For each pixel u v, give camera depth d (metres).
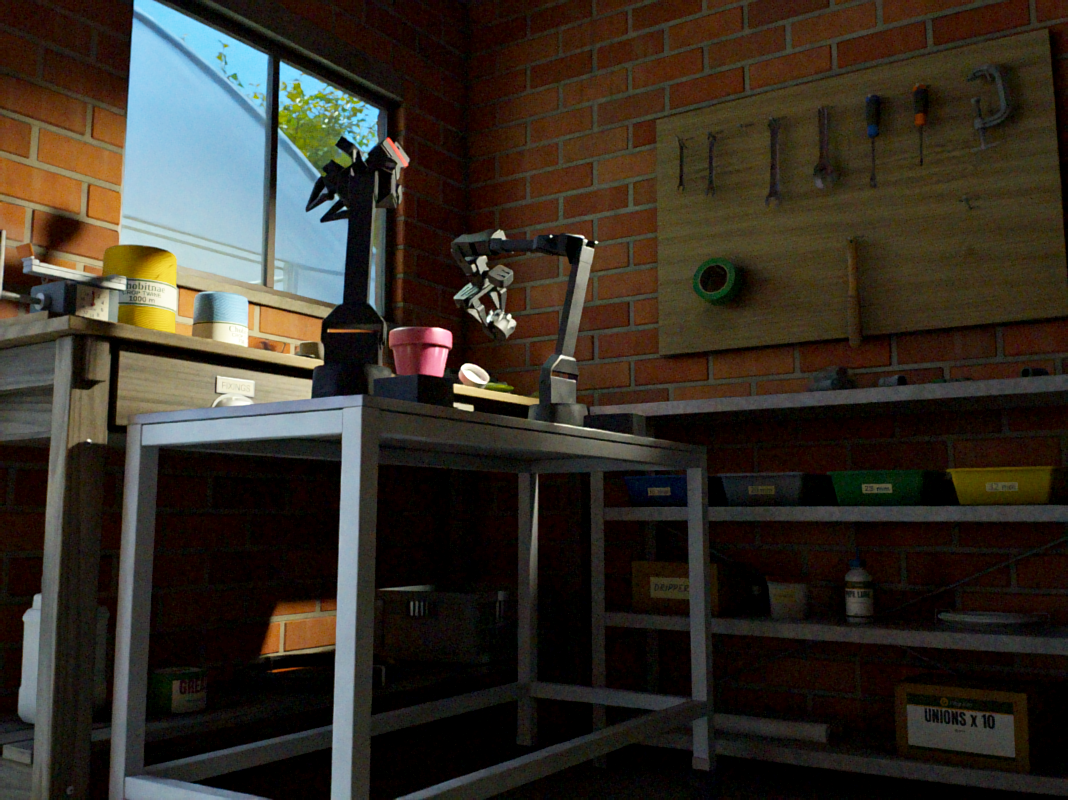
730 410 2.393
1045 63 2.347
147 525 1.592
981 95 2.418
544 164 3.117
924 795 2.240
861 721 2.442
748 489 2.377
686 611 2.456
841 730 2.327
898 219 2.491
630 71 2.988
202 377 1.775
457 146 3.256
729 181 2.743
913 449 2.444
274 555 2.523
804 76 2.695
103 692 1.818
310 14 2.759
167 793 1.477
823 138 2.579
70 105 2.154
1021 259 2.332
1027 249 2.328
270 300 2.551
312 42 2.760
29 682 1.740
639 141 2.942
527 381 3.062
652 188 2.904
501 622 2.539
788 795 2.245
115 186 2.234
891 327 2.472
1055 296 2.286
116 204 2.229
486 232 2.424
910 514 2.153
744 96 2.784
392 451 2.078
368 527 1.355
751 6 2.797
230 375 1.824
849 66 2.634
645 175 2.923
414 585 2.938
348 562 1.343
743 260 2.696
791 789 2.296
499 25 3.269
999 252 2.359
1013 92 2.379
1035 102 2.351
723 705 2.629
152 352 1.697
